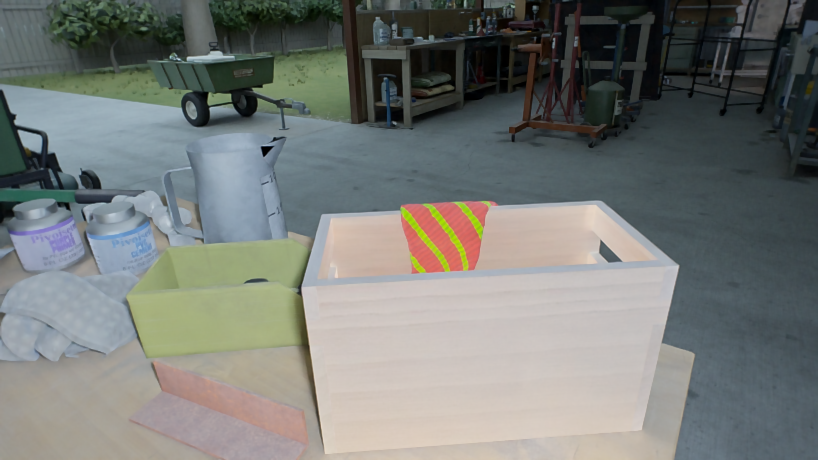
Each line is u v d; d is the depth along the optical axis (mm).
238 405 398
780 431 1440
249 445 381
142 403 430
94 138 5309
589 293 331
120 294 571
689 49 8562
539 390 364
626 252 379
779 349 1781
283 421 380
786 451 1375
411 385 353
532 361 352
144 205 814
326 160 4264
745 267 2342
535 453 371
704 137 4666
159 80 5787
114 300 527
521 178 3669
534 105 6463
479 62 7594
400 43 5146
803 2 6733
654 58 5753
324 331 329
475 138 4864
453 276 321
